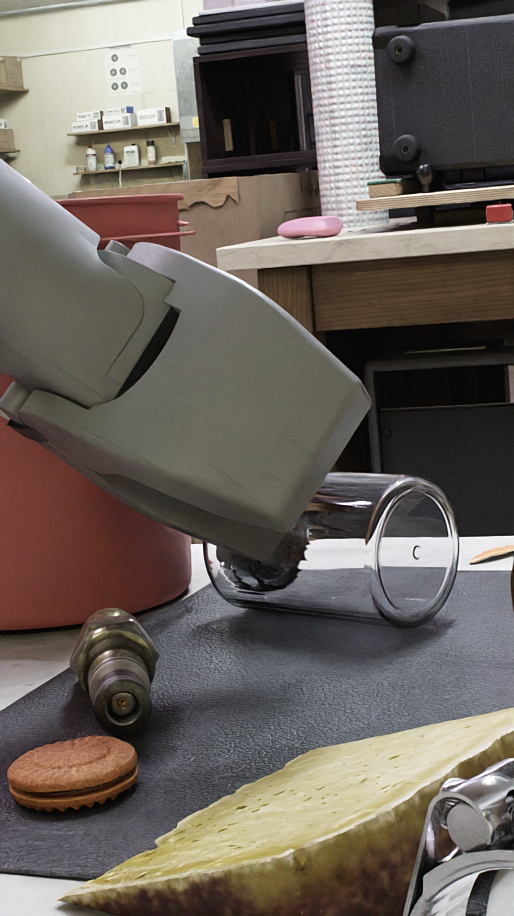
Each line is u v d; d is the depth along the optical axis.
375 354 3.160
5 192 0.601
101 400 0.609
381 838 0.438
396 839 0.440
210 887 0.442
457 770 0.465
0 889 0.495
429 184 2.140
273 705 0.643
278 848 0.437
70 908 0.477
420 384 3.050
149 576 0.802
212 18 3.003
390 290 2.120
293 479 0.587
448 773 0.460
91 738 0.582
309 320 2.149
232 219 2.462
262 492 0.585
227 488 0.585
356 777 0.495
